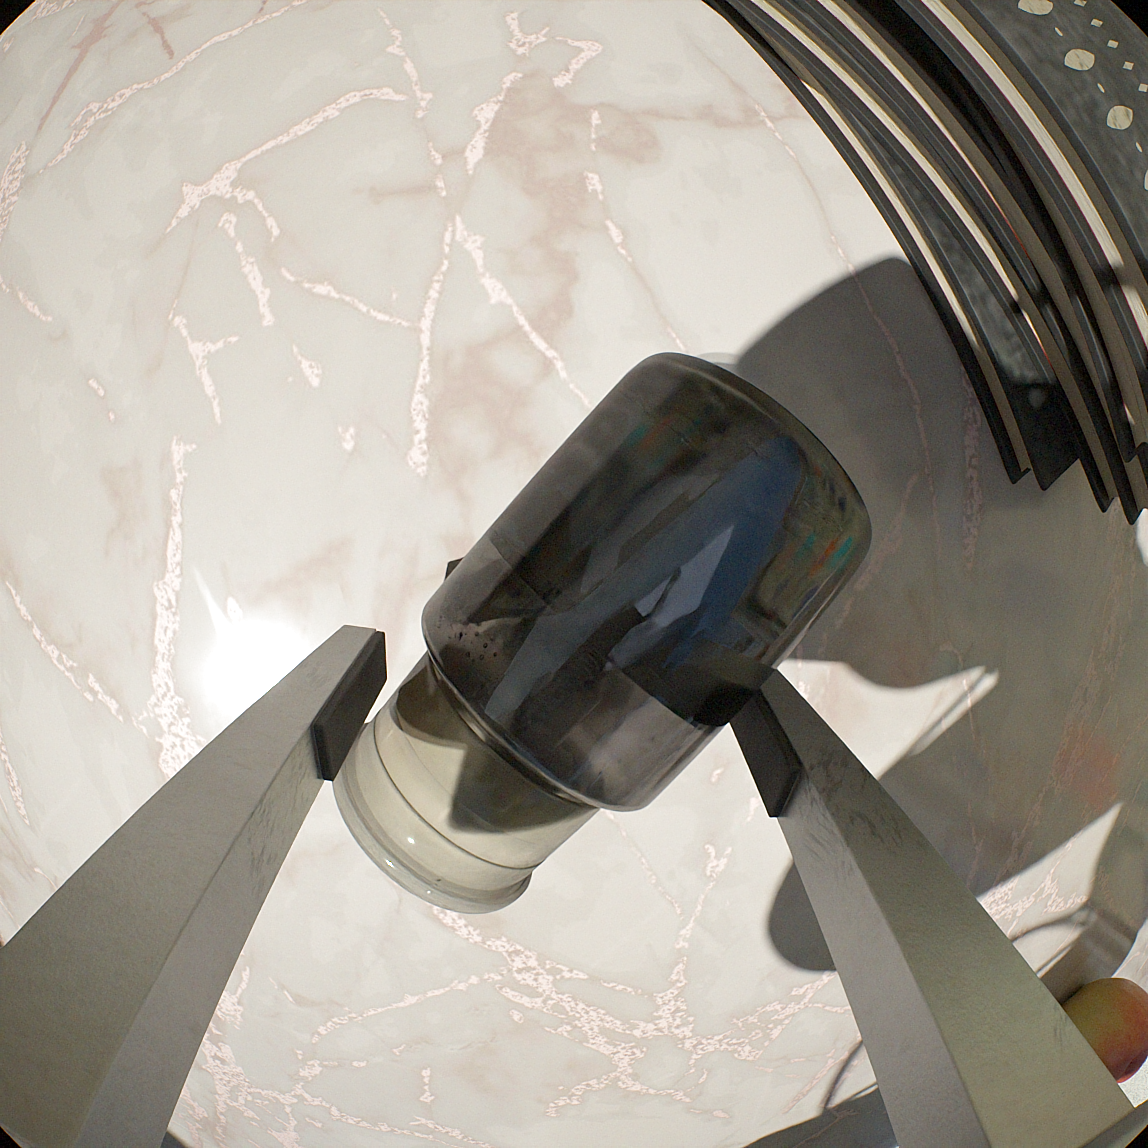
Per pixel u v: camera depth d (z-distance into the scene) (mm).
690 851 147
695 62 113
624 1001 156
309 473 125
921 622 142
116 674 128
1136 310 68
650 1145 178
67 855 135
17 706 126
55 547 120
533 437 127
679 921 152
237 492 124
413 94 110
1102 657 152
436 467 127
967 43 57
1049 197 76
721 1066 168
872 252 125
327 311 119
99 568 123
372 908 144
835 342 129
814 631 140
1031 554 142
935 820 155
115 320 113
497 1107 165
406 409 124
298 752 68
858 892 55
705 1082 169
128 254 110
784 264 124
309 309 118
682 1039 162
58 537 120
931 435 134
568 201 119
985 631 145
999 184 87
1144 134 52
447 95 111
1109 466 108
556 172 117
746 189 121
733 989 159
